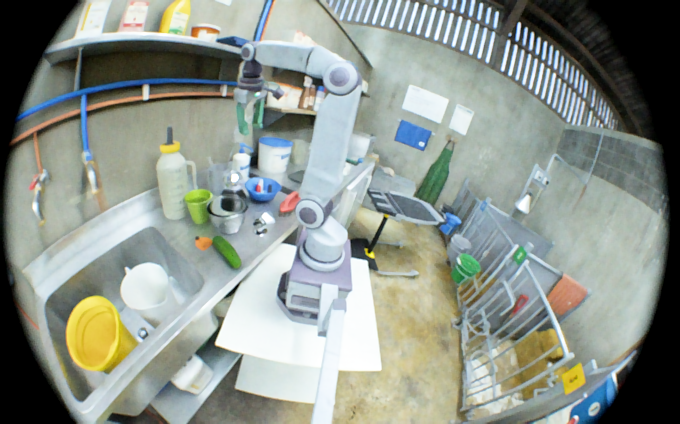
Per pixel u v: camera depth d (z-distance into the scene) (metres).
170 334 0.304
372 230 2.642
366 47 2.430
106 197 0.384
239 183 0.746
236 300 0.541
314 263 0.470
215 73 0.633
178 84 0.501
